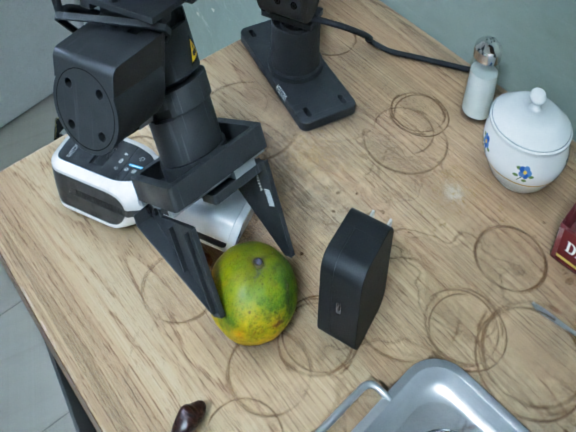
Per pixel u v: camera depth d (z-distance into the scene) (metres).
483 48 0.758
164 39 0.494
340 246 0.561
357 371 0.600
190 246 0.553
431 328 0.630
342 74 0.860
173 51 0.524
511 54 0.832
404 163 0.764
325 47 0.895
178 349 0.607
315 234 0.695
